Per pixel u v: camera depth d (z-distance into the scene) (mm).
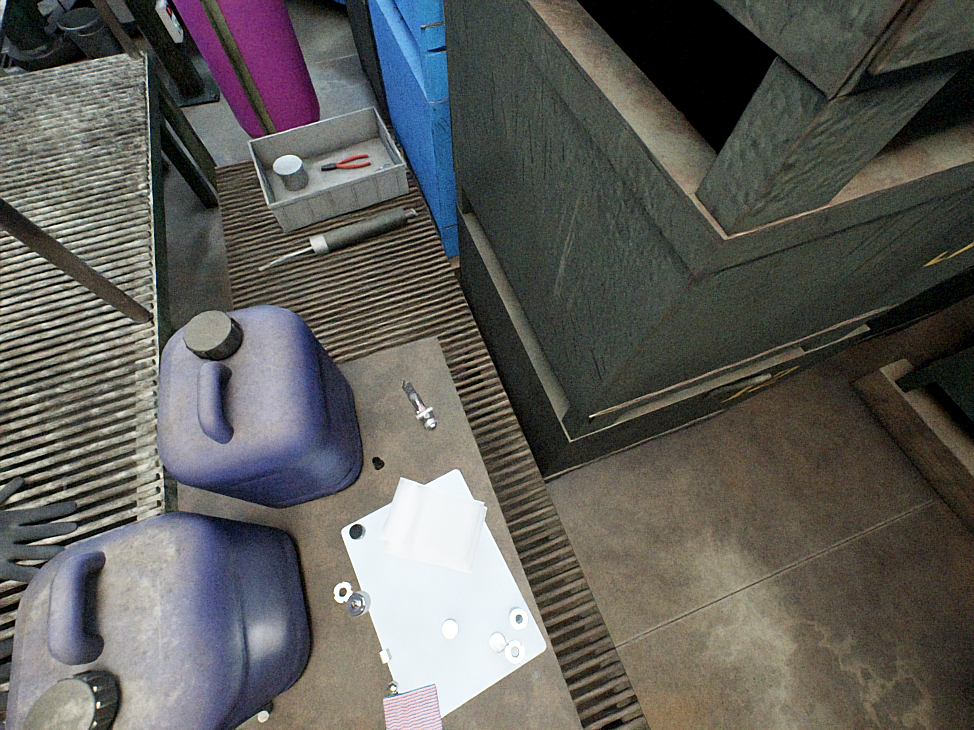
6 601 646
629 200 394
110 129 1137
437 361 829
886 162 335
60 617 359
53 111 1174
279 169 1390
